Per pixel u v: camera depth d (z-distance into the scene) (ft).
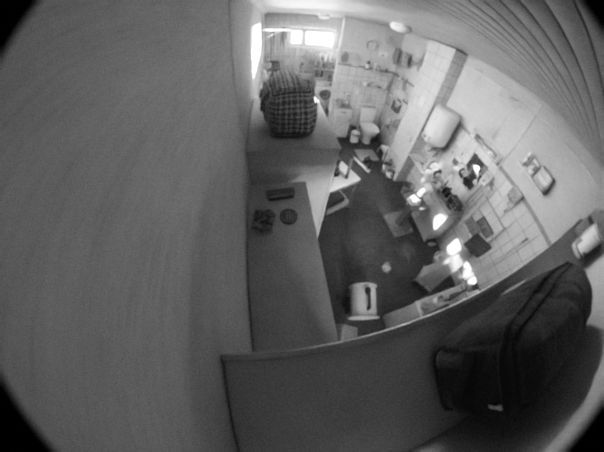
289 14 11.019
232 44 1.555
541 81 1.224
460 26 1.423
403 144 10.995
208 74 1.000
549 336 0.342
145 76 0.401
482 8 0.550
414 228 10.493
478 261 7.146
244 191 2.606
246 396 0.788
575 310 0.326
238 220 2.052
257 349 1.771
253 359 0.893
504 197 5.673
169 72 0.541
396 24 4.554
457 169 6.944
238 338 1.350
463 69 6.066
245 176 2.781
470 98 6.314
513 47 0.899
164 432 0.245
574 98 0.609
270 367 0.907
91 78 0.196
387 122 13.068
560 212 3.204
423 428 0.660
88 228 0.254
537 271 1.347
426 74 7.660
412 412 0.743
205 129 1.057
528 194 4.529
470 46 2.736
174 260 0.641
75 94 0.168
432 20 1.909
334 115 13.133
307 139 3.093
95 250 0.268
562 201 3.097
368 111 13.564
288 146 2.939
